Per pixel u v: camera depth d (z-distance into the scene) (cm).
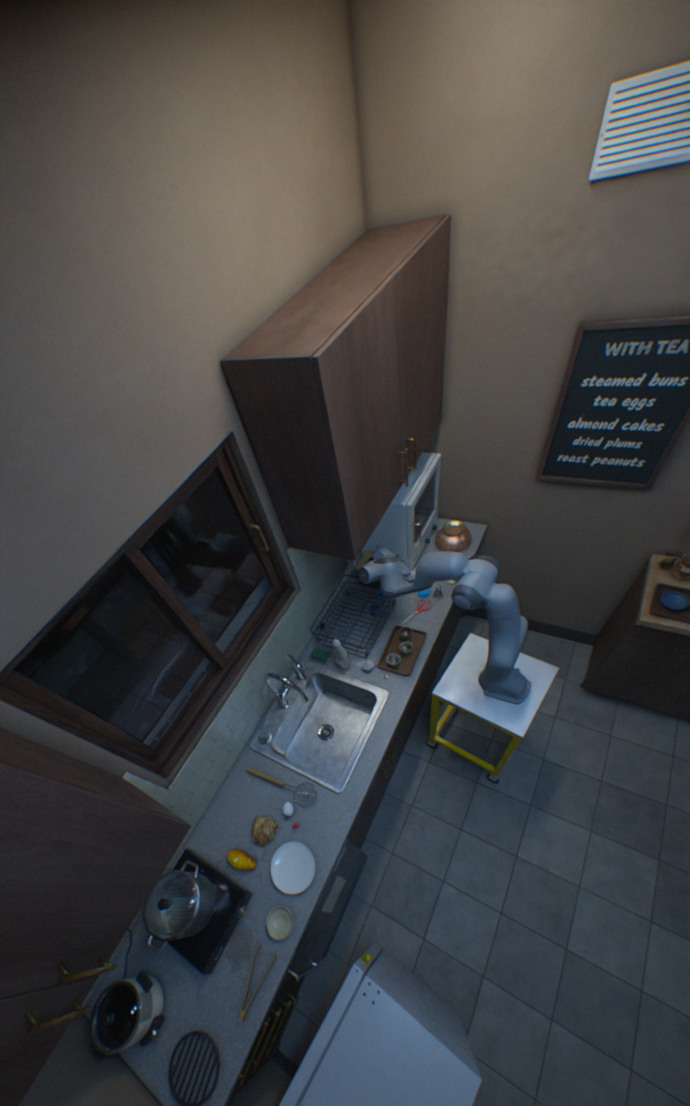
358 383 114.2
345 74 115.6
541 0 95.8
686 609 172.3
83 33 66.0
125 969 145.9
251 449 129.9
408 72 113.4
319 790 165.2
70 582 92.4
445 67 109.8
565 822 212.9
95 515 92.5
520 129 112.1
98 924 90.0
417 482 188.9
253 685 174.4
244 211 101.3
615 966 178.9
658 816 204.8
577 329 138.1
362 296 108.9
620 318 133.1
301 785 168.2
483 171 121.5
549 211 121.7
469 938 196.3
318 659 199.3
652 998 170.9
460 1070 115.0
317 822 158.5
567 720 240.8
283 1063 182.1
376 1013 126.0
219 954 139.8
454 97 113.1
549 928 191.2
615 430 157.3
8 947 71.2
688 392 138.2
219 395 112.3
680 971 173.3
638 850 199.2
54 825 71.6
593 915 190.0
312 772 169.9
